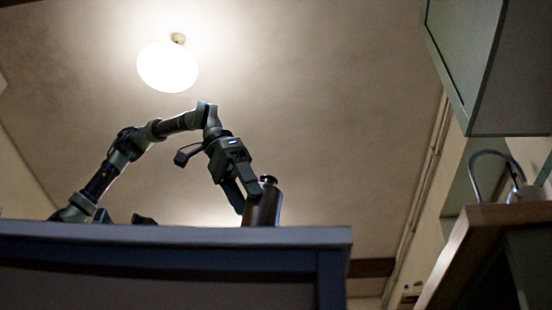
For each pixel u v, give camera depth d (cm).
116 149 107.1
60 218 96.7
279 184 310.3
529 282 49.3
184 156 82.8
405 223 344.1
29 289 61.4
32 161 300.1
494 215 55.8
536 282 49.2
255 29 217.5
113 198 330.1
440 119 239.1
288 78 240.5
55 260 46.8
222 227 48.4
